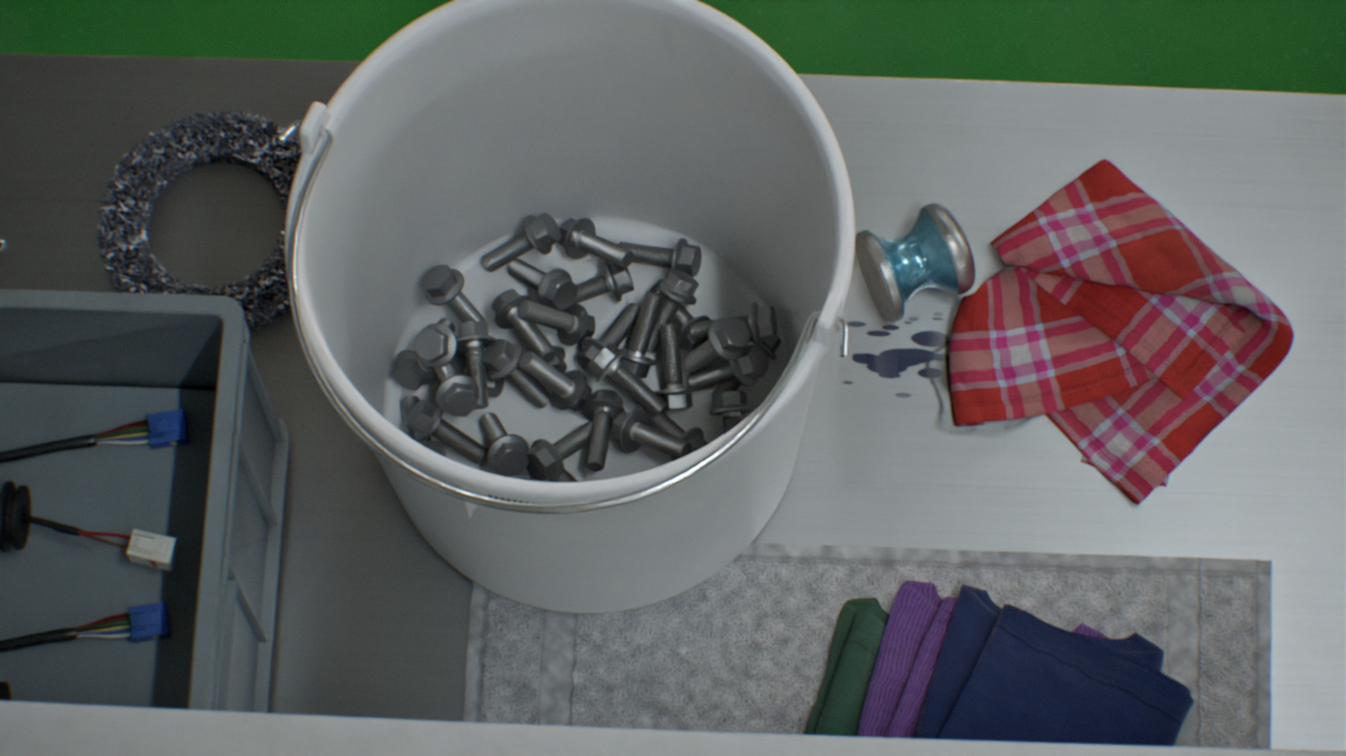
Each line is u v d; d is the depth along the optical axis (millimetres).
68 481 2041
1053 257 2166
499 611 2114
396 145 2015
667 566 2037
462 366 2165
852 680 2074
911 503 2139
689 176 2118
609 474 2138
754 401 2155
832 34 3186
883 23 3189
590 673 2100
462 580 2125
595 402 2131
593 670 2101
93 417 2055
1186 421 2141
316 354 1868
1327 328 2176
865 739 1504
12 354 2026
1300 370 2167
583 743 1505
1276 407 2159
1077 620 2109
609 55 2015
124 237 2203
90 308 1952
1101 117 2226
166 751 1505
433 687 2102
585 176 2149
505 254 2172
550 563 1996
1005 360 2160
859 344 2175
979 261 2193
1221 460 2147
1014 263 2173
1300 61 3174
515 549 1980
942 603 2100
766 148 2014
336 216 1978
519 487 1839
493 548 1996
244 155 2208
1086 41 3182
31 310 1956
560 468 2112
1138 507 2137
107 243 2187
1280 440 2151
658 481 1842
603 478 2138
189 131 2213
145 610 2002
